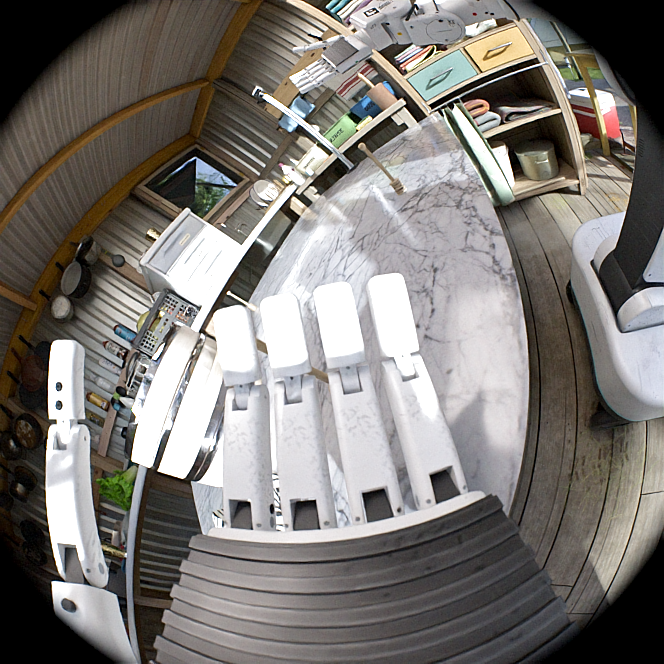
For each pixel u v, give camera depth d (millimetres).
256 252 1226
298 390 71
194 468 214
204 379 243
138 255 1069
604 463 194
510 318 104
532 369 536
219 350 71
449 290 152
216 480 239
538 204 679
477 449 87
